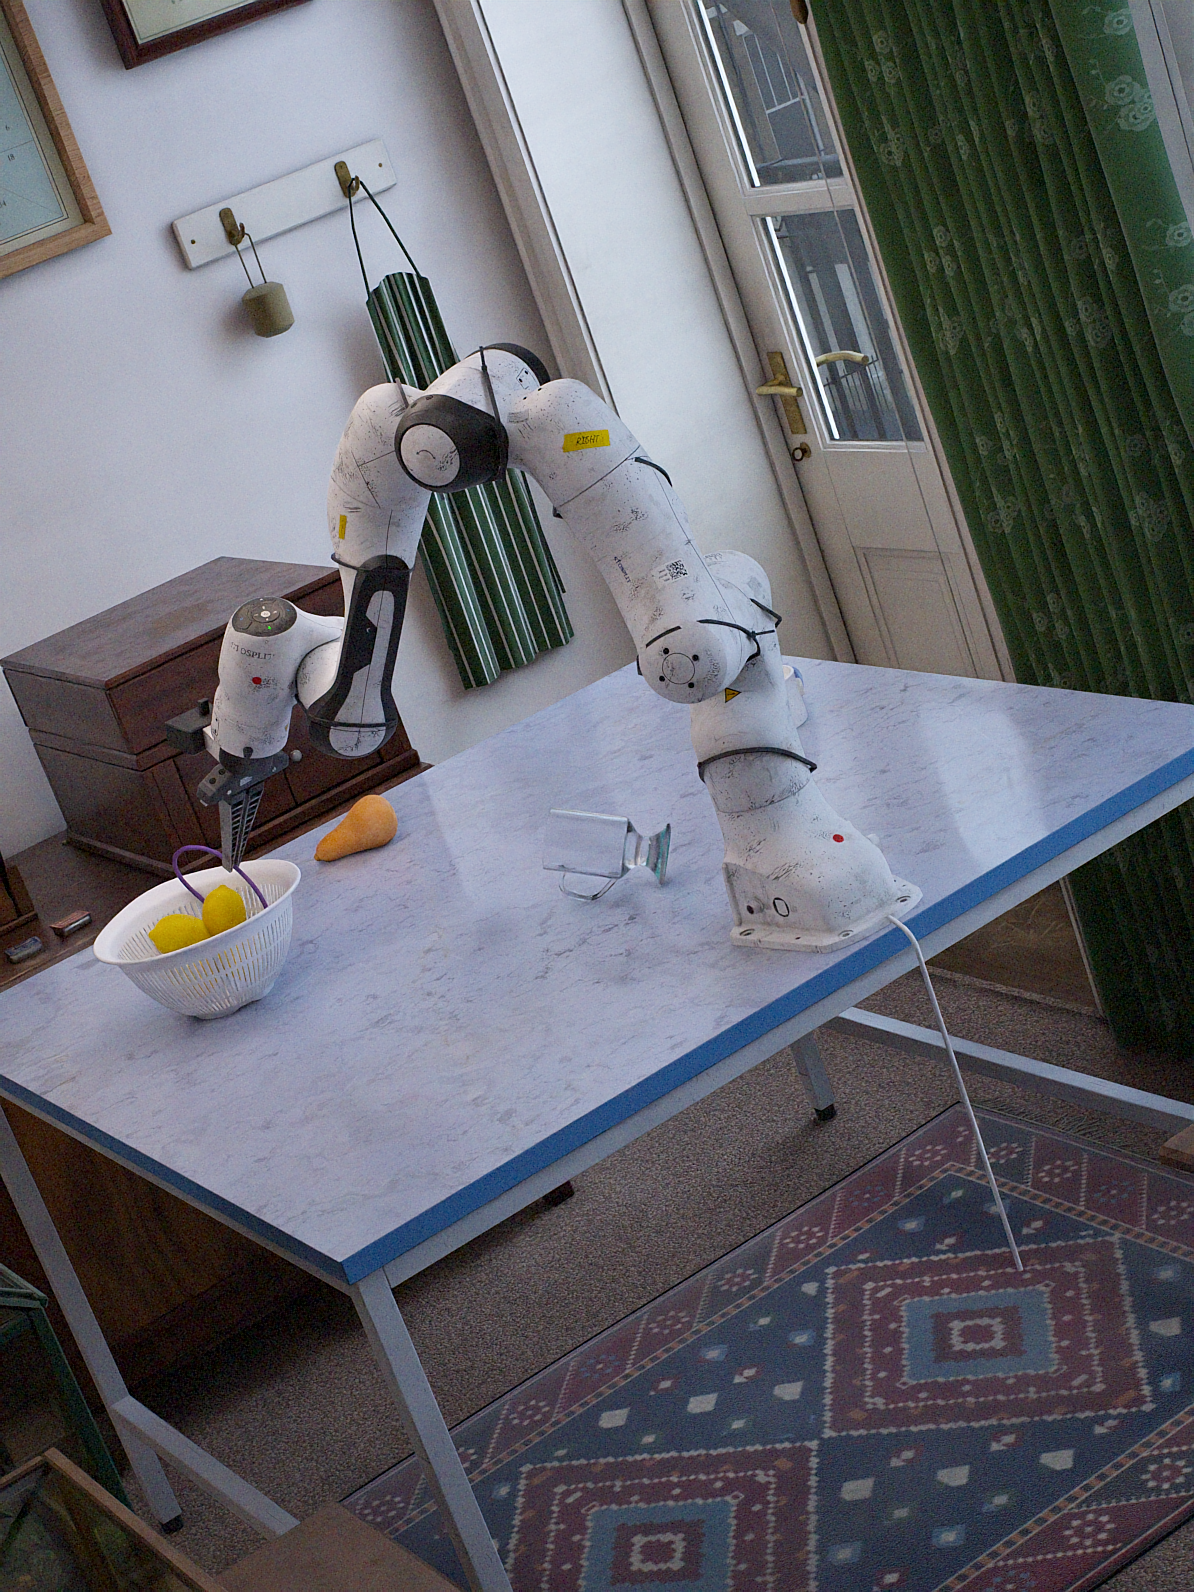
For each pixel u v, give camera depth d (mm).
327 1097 3098
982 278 3805
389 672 3186
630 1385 3909
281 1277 4232
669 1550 3518
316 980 3440
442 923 3479
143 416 4621
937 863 3143
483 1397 4022
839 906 3028
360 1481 3921
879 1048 4638
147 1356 4134
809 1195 4256
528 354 3078
